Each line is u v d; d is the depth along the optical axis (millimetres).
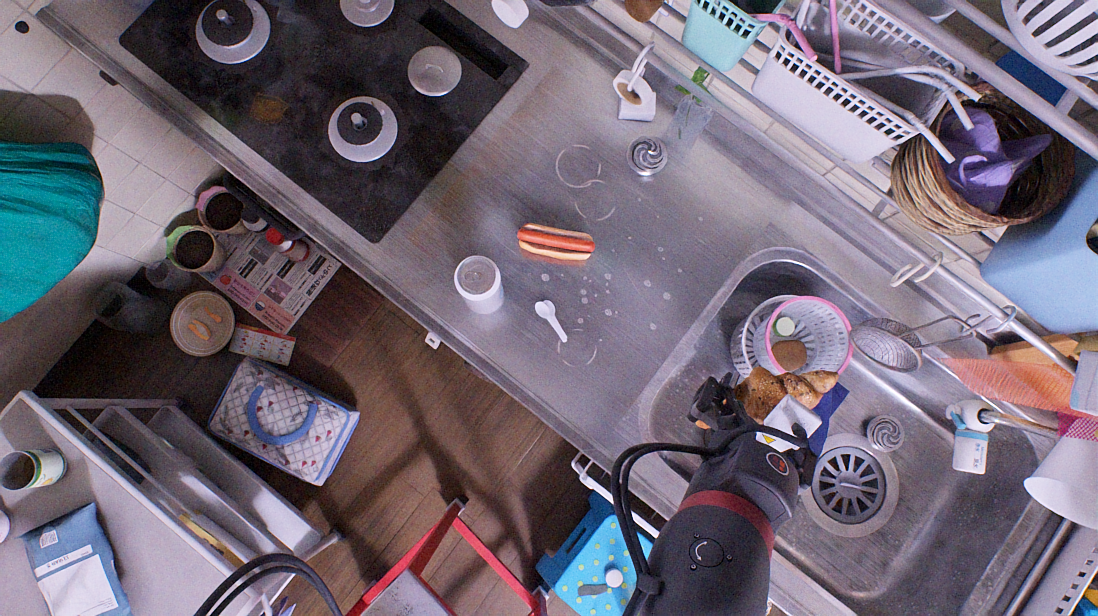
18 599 1180
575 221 1095
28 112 1238
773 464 543
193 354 1836
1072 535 1018
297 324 1877
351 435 1840
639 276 1084
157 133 1556
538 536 1811
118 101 1399
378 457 1832
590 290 1079
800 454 684
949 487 1215
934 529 1188
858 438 1232
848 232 1100
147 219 1730
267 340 1866
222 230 1803
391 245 1083
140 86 1110
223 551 1406
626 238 1093
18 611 1177
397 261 1080
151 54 1116
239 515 1444
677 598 458
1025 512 1046
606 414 1050
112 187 1547
